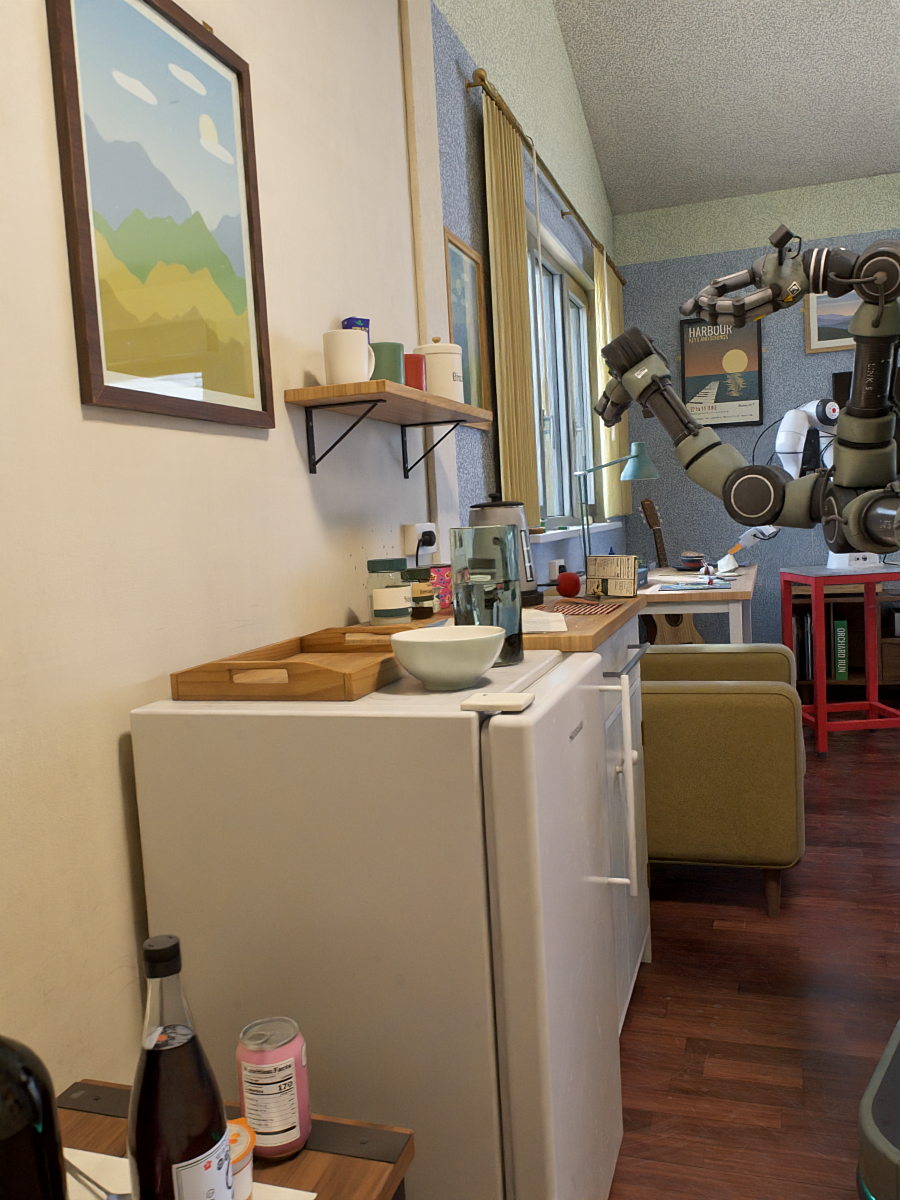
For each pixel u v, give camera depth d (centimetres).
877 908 248.2
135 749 122.4
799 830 239.0
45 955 110.3
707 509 536.2
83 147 117.4
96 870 118.9
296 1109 91.7
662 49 418.4
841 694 515.1
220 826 119.6
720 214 518.6
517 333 297.4
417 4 232.7
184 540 138.5
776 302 132.4
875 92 437.4
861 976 213.8
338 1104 118.4
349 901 115.1
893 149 473.6
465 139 274.4
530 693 112.7
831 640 482.0
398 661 133.2
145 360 129.7
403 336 224.0
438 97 252.5
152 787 122.2
